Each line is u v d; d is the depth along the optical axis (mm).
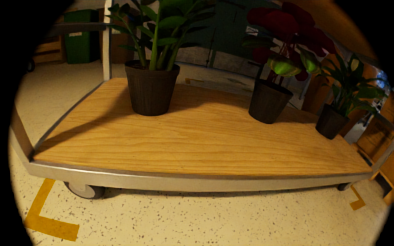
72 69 1264
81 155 254
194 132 398
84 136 294
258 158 371
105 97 454
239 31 1934
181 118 440
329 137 611
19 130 170
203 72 1927
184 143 353
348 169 445
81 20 1129
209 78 1717
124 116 388
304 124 672
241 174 321
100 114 372
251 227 426
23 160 196
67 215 313
